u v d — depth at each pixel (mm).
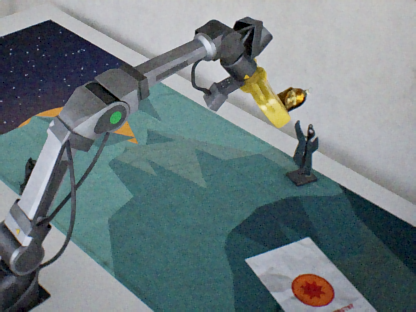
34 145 1673
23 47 2090
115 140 1705
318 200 1545
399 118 1597
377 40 1574
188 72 2057
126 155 1655
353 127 1697
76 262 1356
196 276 1337
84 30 2204
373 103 1634
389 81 1585
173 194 1541
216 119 1803
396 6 1514
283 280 1337
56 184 1184
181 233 1436
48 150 1178
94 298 1282
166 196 1534
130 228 1443
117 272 1337
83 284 1309
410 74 1542
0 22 2227
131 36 2192
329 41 1667
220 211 1500
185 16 1991
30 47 2091
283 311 1274
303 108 1789
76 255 1372
